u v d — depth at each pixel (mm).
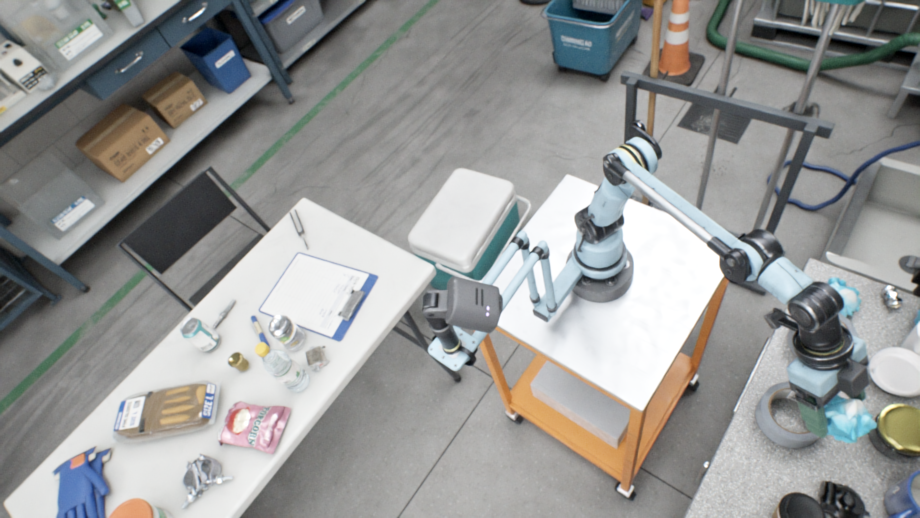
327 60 3726
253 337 1594
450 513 1902
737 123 2622
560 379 1759
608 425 1644
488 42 3440
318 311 1591
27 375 2692
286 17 3517
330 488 2043
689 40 3044
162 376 1585
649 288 1254
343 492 2024
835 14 1272
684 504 1761
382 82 3439
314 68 3705
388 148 3067
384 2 4011
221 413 1472
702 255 1272
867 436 961
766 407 984
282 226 1831
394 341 2348
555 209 1443
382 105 3303
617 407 1669
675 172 2537
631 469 1489
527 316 1281
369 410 2190
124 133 2948
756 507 938
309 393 1449
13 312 2783
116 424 1448
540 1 3531
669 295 1233
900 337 1044
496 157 2843
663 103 2807
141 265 1939
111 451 1478
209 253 2902
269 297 1661
